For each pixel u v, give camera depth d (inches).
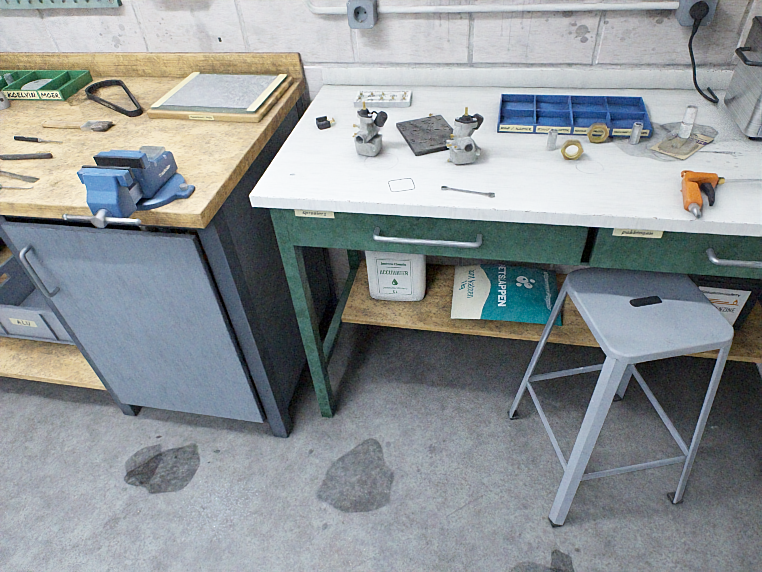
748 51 45.78
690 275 59.39
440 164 46.23
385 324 68.19
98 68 65.00
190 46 61.63
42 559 58.40
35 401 74.62
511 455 63.79
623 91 54.54
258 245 54.07
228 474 64.42
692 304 45.39
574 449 50.41
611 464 62.11
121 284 51.54
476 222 43.14
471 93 56.66
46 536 60.27
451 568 54.94
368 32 56.71
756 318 64.24
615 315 45.05
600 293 47.10
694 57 52.31
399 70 58.17
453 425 67.34
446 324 66.90
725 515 57.02
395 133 51.06
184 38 61.12
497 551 55.86
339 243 47.52
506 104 53.76
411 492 61.22
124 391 65.84
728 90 49.12
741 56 44.20
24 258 49.49
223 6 57.80
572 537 56.40
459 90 57.43
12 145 52.94
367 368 75.02
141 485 64.05
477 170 45.09
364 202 42.76
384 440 66.42
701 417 48.74
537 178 43.55
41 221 53.78
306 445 66.63
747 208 38.73
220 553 57.60
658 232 40.50
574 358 73.89
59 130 54.82
